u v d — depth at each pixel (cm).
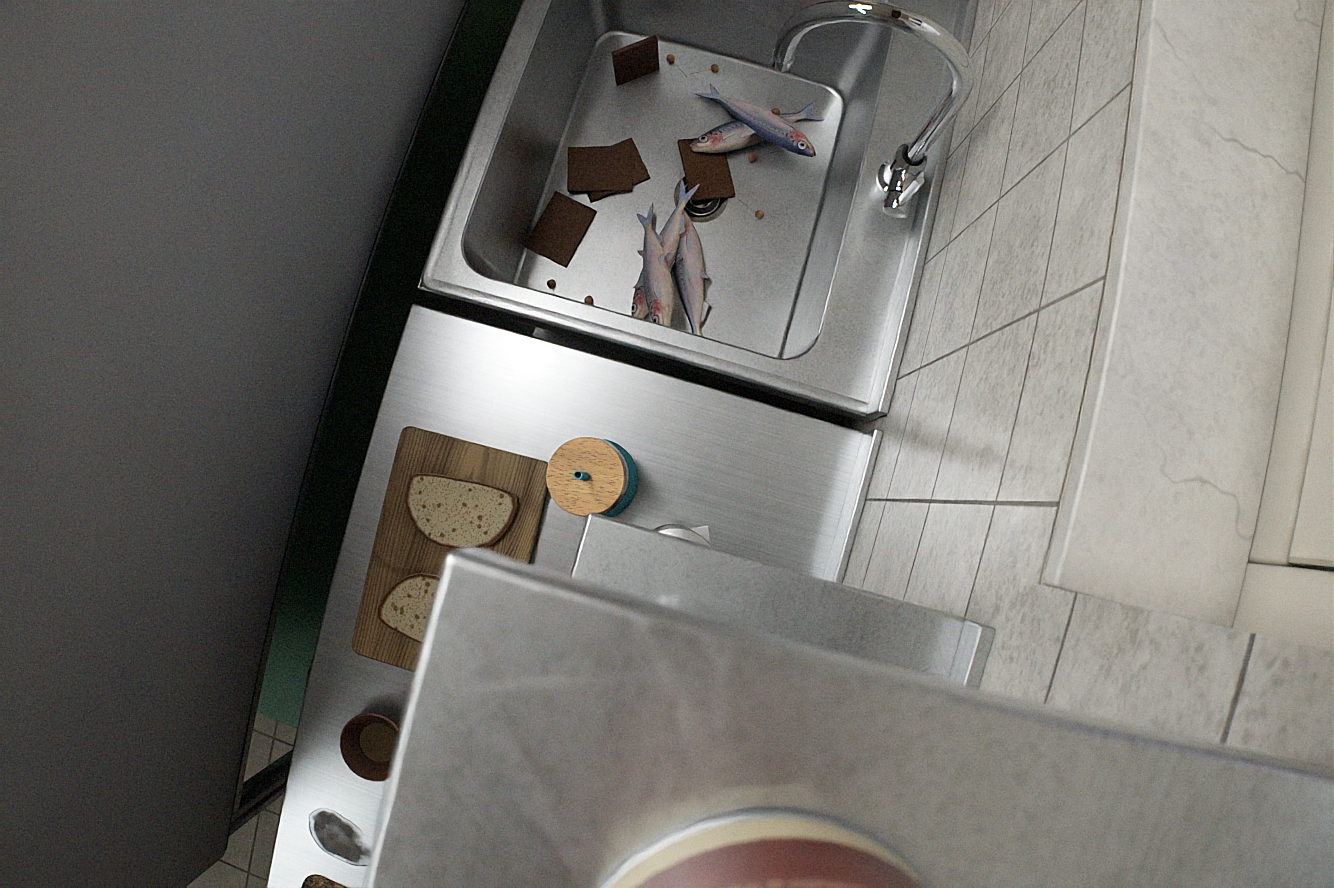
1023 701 19.0
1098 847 17.5
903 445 86.1
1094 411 45.7
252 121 73.9
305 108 83.0
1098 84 54.3
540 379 102.7
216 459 86.3
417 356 102.8
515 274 131.8
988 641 50.5
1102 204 50.1
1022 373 58.1
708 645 17.8
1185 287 45.9
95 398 62.3
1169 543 45.0
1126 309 45.8
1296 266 46.1
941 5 105.9
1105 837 17.6
